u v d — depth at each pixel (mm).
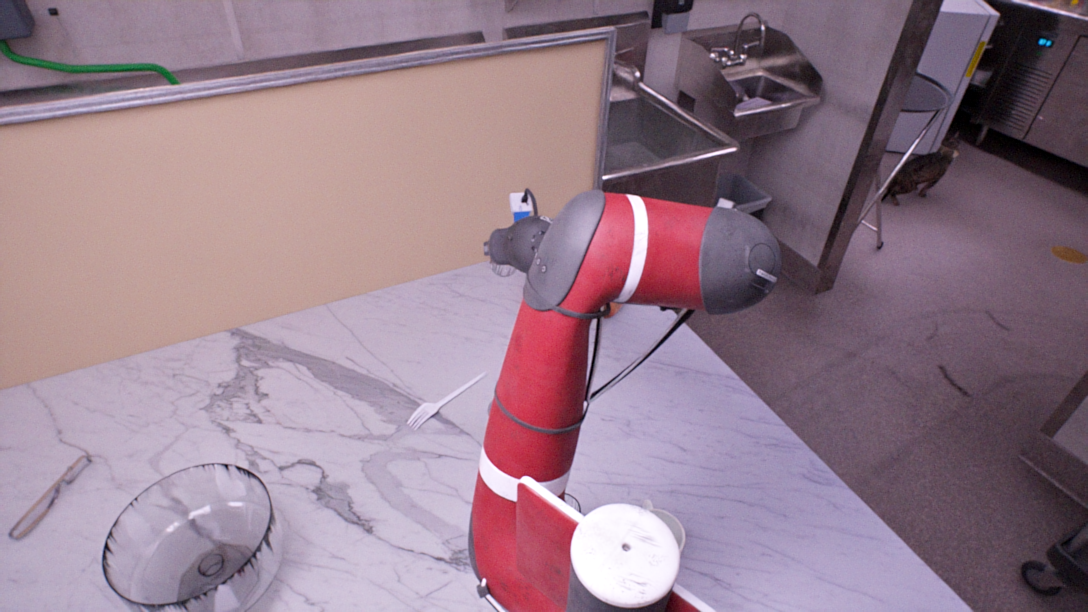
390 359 1517
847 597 1096
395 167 1536
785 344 2721
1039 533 2056
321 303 1662
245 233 1461
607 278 593
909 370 2616
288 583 1092
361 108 1417
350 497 1226
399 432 1350
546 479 704
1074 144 3727
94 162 1242
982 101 4109
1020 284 3088
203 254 1445
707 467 1299
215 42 1853
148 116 1238
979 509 2118
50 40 1685
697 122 2240
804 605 1083
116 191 1289
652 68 2587
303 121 1377
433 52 1410
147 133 1254
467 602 1075
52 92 1705
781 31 2767
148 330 1489
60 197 1250
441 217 1677
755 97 2789
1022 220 3547
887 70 2371
